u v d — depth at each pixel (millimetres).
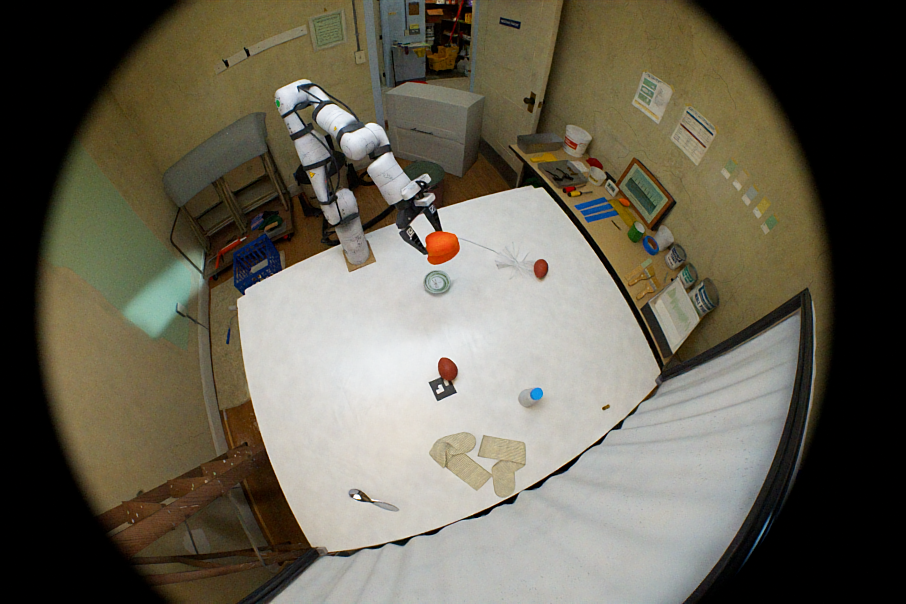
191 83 793
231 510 1020
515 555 381
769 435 121
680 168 889
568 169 1430
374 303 1026
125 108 489
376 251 1119
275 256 2043
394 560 540
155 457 653
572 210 1280
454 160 2244
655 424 568
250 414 1524
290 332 975
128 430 541
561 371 920
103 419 397
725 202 678
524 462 774
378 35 2556
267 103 1386
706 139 616
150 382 865
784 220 337
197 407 1268
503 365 933
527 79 1351
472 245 1132
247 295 1041
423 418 862
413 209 663
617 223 1265
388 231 1161
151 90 572
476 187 2337
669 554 126
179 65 596
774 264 460
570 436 820
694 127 647
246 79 1086
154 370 939
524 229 1173
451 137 2030
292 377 905
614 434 760
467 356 947
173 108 843
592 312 1013
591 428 825
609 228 1244
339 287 1053
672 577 86
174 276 1400
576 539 322
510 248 1129
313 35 1032
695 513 155
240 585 574
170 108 822
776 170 288
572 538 335
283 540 1132
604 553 227
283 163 1984
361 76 1574
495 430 843
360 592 342
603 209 1302
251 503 1230
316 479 755
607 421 831
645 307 1009
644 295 1070
